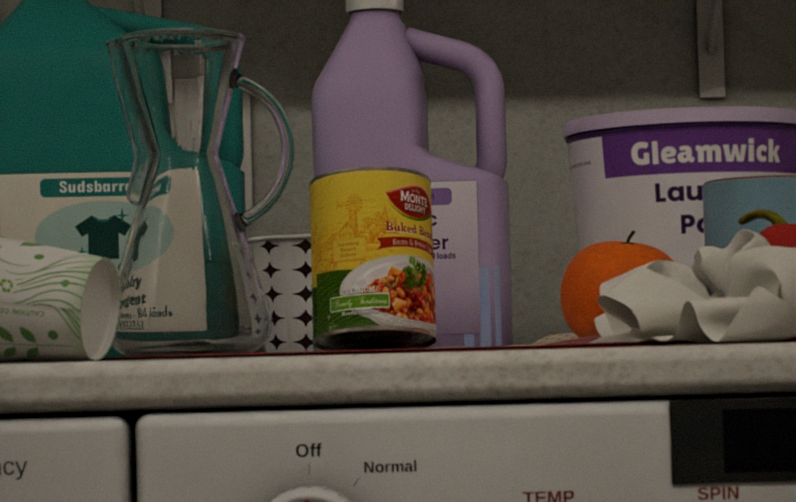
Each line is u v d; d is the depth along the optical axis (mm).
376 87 1623
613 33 1944
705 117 1549
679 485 1074
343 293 1362
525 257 1936
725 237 1409
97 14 1614
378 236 1366
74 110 1579
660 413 1076
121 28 1621
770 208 1396
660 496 1074
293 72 1947
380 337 1388
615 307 1172
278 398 1082
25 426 1081
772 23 1942
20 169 1575
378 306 1355
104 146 1580
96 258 1147
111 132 1582
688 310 1120
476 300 1610
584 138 1600
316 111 1634
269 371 1081
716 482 1072
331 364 1082
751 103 1939
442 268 1612
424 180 1395
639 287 1168
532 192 1939
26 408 1085
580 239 1623
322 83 1634
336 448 1077
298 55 1947
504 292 1623
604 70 1943
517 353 1083
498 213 1622
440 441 1076
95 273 1155
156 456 1078
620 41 1944
